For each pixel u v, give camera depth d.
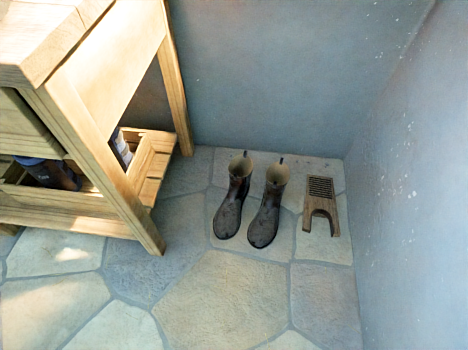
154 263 1.037
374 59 0.895
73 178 0.995
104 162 0.558
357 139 1.183
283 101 1.086
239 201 1.110
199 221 1.136
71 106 0.441
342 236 1.103
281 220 1.142
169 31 0.821
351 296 0.976
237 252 1.065
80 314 0.937
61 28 0.386
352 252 1.068
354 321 0.931
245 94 1.082
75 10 0.409
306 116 1.136
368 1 0.759
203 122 1.247
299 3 0.784
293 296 0.974
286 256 1.057
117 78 0.577
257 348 0.885
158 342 0.892
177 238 1.094
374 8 0.771
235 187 1.081
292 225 1.130
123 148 0.985
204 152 1.348
